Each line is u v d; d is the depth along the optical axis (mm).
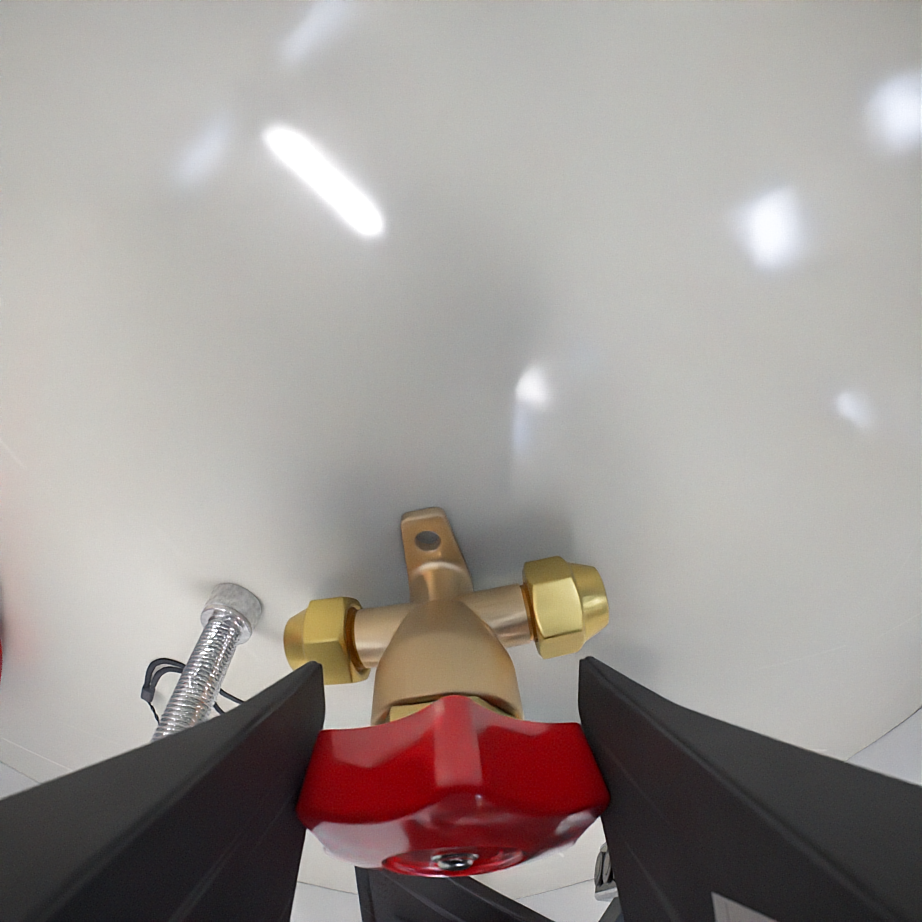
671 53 67
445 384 102
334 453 109
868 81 66
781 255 89
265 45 63
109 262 81
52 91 59
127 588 128
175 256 83
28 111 60
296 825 54
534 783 56
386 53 67
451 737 55
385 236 86
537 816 51
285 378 99
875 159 75
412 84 71
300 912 327
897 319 97
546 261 90
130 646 143
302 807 53
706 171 80
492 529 122
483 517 120
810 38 62
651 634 151
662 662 162
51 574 124
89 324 87
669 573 137
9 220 71
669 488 120
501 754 58
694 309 96
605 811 58
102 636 140
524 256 90
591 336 99
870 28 59
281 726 56
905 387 109
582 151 79
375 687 87
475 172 81
